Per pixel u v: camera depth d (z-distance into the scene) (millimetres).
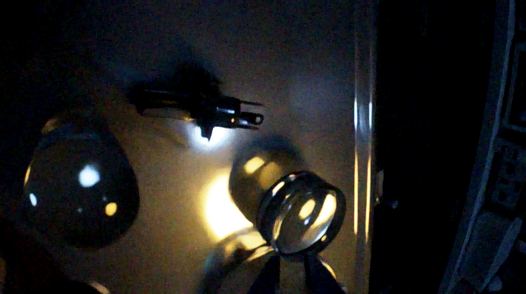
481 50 873
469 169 1056
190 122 218
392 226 1497
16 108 125
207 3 195
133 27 167
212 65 215
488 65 873
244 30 221
